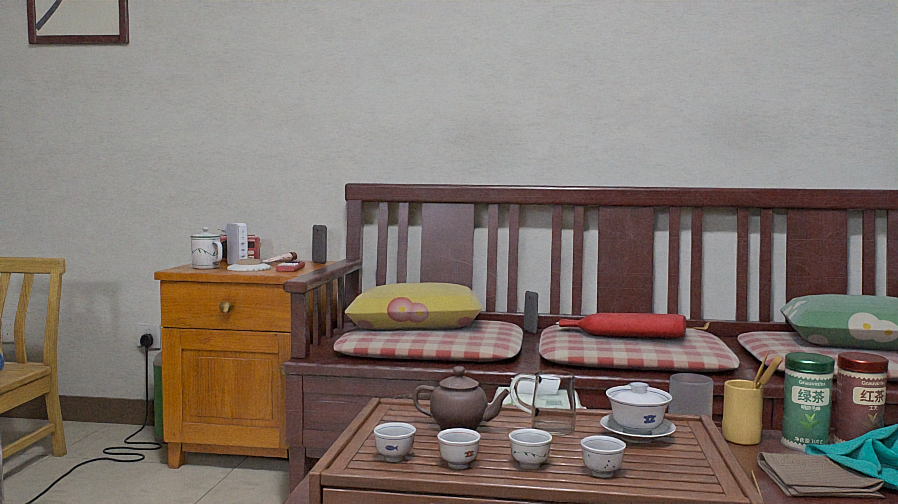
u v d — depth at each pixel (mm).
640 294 2309
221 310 2166
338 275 2159
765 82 2307
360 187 2421
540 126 2412
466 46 2421
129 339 2678
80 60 2606
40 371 2265
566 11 2369
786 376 1278
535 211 2439
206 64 2546
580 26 2367
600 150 2393
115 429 2641
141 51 2573
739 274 2273
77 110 2625
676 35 2330
